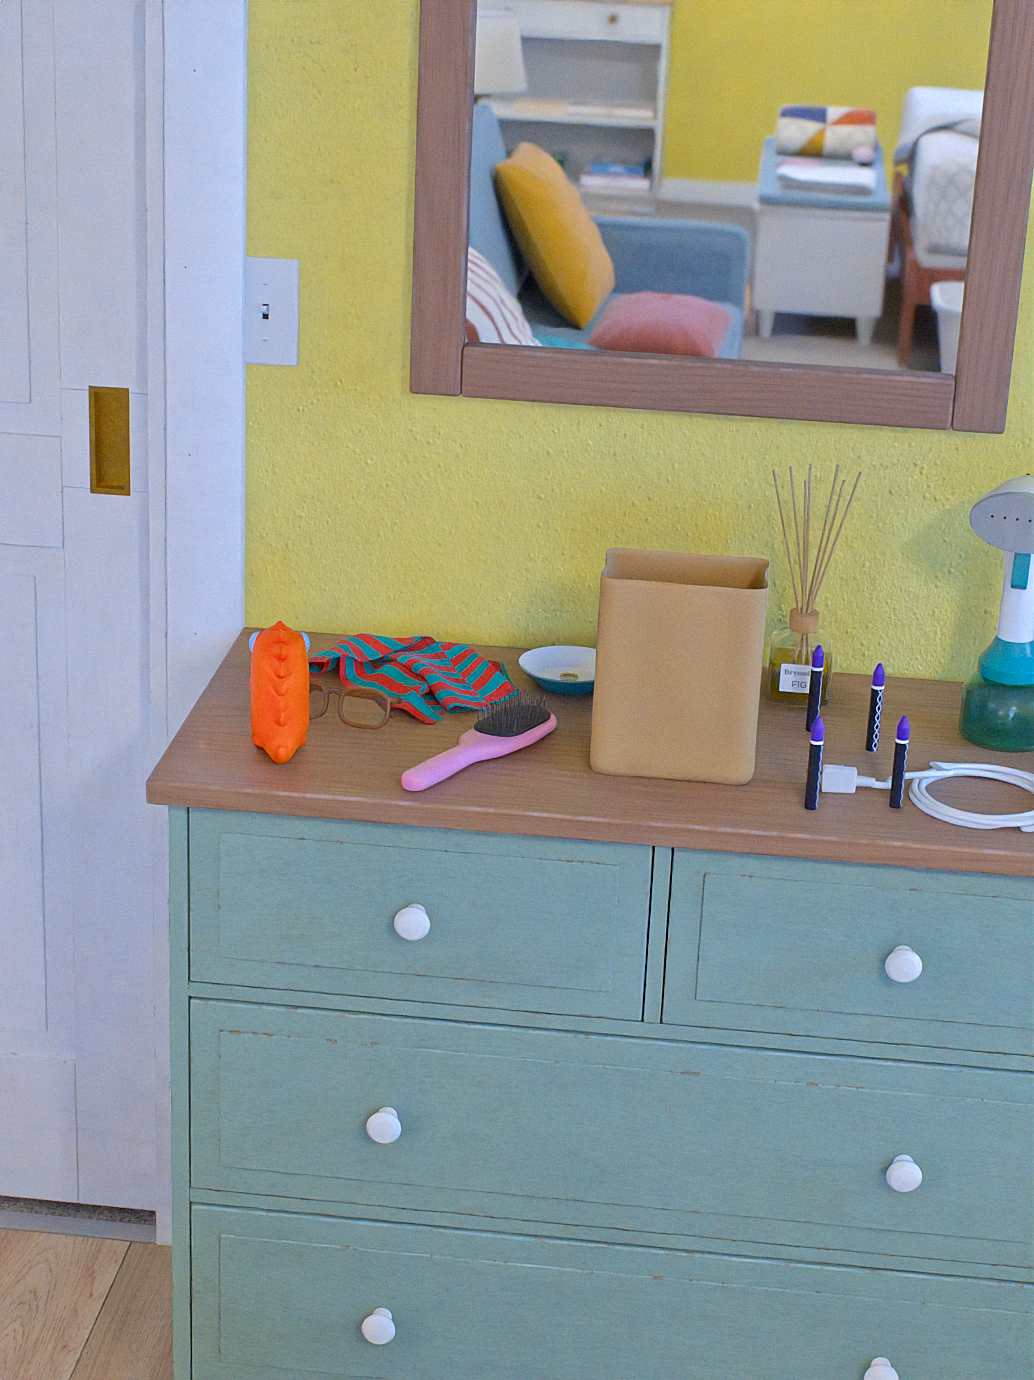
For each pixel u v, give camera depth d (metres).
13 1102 3.170
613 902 2.444
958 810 2.412
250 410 2.770
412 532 2.799
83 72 2.715
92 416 2.847
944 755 2.570
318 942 2.493
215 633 2.847
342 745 2.529
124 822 3.019
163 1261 3.124
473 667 2.704
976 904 2.404
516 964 2.478
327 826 2.452
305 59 2.633
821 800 2.450
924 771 2.464
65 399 2.844
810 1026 2.470
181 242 2.696
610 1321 2.608
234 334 2.725
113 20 2.693
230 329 2.724
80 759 2.996
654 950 2.464
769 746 2.573
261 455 2.787
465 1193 2.577
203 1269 2.643
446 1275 2.610
